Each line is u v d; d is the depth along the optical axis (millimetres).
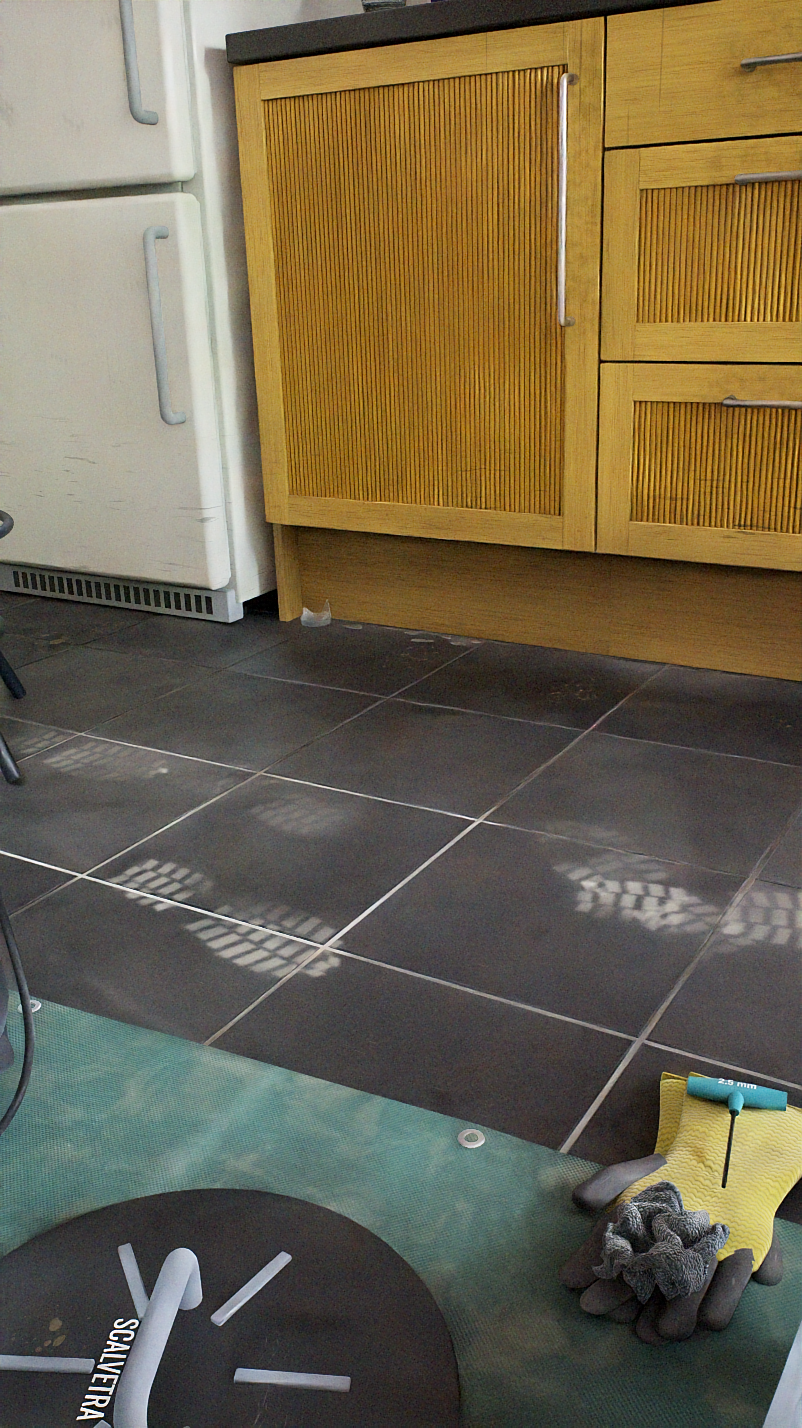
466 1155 858
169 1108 918
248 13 1943
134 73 1798
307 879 1255
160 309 1915
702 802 1398
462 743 1593
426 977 1079
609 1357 698
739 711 1669
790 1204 807
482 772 1501
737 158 1534
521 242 1714
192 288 1932
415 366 1860
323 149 1826
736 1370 687
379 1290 720
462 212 1745
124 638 2100
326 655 1970
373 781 1486
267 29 1793
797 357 1571
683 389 1658
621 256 1645
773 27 1468
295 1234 760
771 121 1501
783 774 1464
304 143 1838
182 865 1294
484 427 1834
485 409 1822
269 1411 638
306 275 1906
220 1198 801
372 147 1784
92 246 1992
